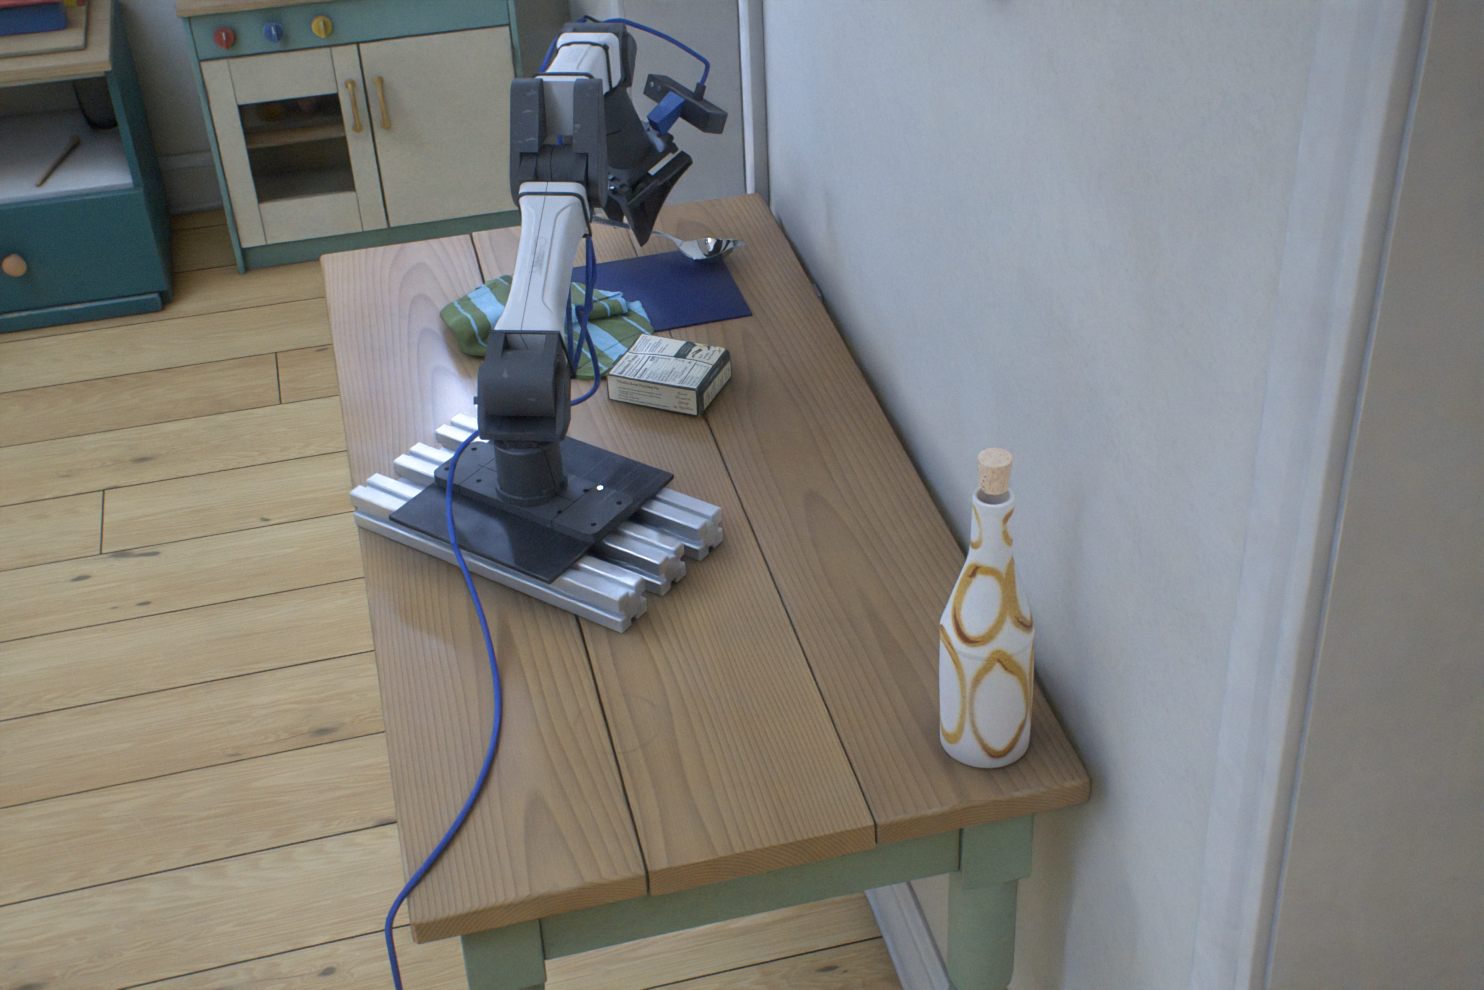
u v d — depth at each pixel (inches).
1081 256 58.05
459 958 98.25
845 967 96.85
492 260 93.23
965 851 65.63
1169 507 54.70
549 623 70.61
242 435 137.97
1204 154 48.75
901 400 80.87
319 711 113.78
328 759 110.41
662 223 95.76
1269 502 46.56
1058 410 62.26
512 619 70.88
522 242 74.75
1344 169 40.93
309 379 143.84
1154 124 51.39
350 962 98.36
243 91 148.84
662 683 67.69
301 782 108.99
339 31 148.20
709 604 71.17
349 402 83.30
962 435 73.11
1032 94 59.85
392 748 65.52
